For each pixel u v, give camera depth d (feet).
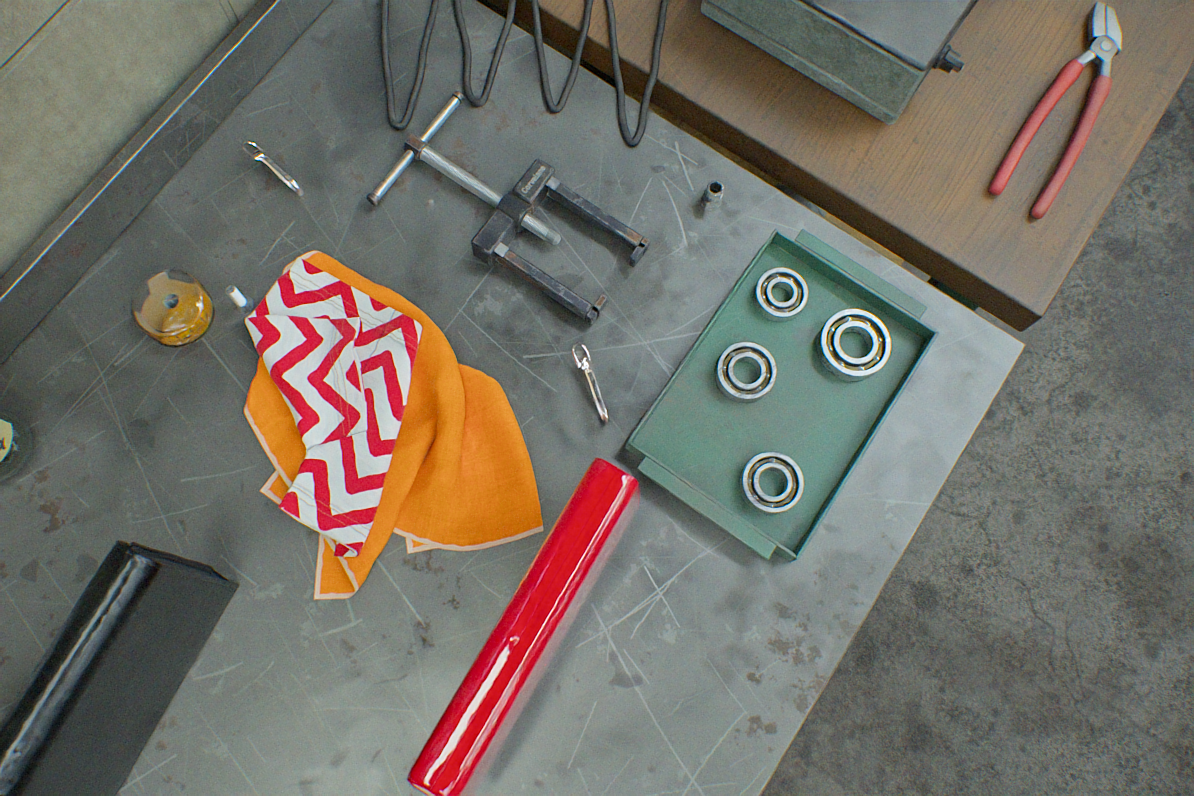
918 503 2.703
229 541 2.644
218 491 2.682
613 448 2.733
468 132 3.006
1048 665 5.448
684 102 3.083
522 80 3.060
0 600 2.591
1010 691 5.406
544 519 2.675
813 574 2.644
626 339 2.825
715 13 3.056
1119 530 5.668
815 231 2.930
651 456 2.645
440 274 2.872
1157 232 6.207
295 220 2.913
